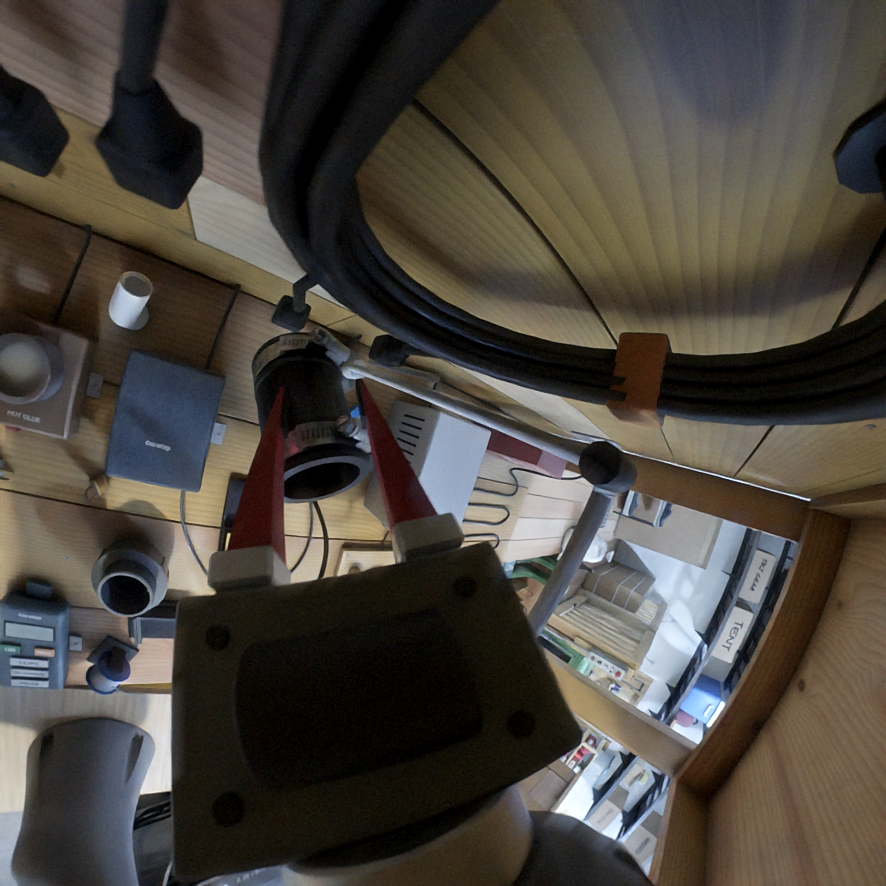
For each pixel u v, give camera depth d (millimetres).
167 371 253
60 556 227
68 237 181
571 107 58
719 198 64
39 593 199
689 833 226
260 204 147
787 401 75
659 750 406
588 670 2167
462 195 113
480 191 108
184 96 64
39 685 175
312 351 173
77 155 87
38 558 206
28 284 165
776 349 80
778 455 252
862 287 54
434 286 215
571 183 88
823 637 251
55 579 221
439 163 97
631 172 72
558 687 55
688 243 89
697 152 54
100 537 266
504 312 223
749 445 271
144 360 234
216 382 292
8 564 178
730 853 157
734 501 479
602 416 436
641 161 67
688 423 300
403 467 114
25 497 194
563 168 82
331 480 188
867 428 115
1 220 126
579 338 218
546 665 59
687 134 51
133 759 267
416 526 93
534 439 162
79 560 245
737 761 281
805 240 56
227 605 57
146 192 60
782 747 208
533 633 65
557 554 2082
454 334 173
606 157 71
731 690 1819
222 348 350
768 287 84
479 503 777
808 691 224
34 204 138
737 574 2288
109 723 272
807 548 331
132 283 219
